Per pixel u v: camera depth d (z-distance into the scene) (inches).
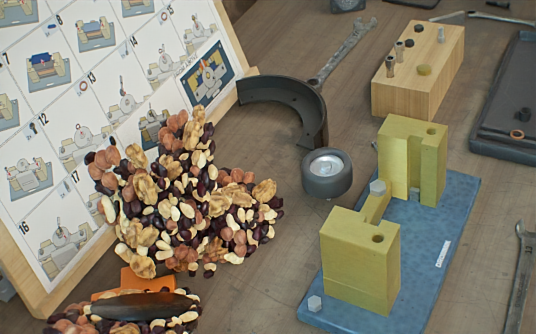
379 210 27.70
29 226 27.15
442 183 28.41
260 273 27.45
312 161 29.78
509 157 30.22
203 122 28.77
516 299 24.35
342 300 25.12
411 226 27.52
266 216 28.71
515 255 26.24
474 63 36.88
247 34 43.27
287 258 27.86
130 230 25.24
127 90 31.71
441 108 34.19
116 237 29.90
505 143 31.20
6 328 27.20
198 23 35.89
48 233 27.79
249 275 27.45
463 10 41.52
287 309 25.84
